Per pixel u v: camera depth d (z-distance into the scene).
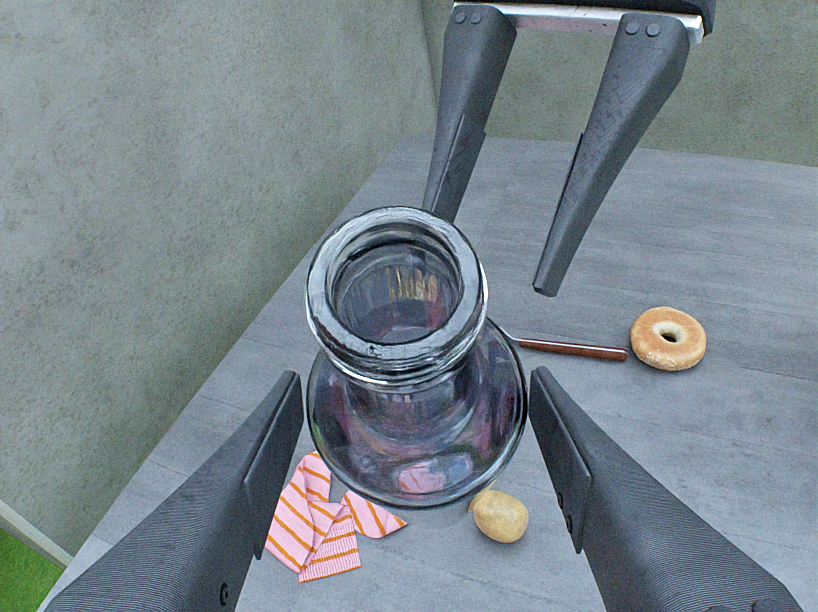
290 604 0.478
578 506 0.103
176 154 0.839
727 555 0.075
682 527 0.082
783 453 0.506
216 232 0.952
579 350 0.628
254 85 0.975
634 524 0.084
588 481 0.100
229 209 0.973
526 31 1.489
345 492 0.556
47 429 0.695
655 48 0.162
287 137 1.091
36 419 0.678
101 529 0.558
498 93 1.650
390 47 1.418
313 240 1.237
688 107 1.458
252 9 0.930
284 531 0.519
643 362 0.618
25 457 0.666
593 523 0.097
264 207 1.063
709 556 0.075
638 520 0.085
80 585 0.070
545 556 0.478
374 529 0.520
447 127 0.200
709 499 0.489
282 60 1.034
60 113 0.645
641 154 0.941
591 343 0.650
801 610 0.065
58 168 0.658
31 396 0.667
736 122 1.430
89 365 0.749
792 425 0.526
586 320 0.678
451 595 0.466
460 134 0.199
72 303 0.710
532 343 0.645
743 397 0.561
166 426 0.905
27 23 0.575
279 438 0.123
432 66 1.667
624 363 0.621
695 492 0.496
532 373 0.147
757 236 0.743
